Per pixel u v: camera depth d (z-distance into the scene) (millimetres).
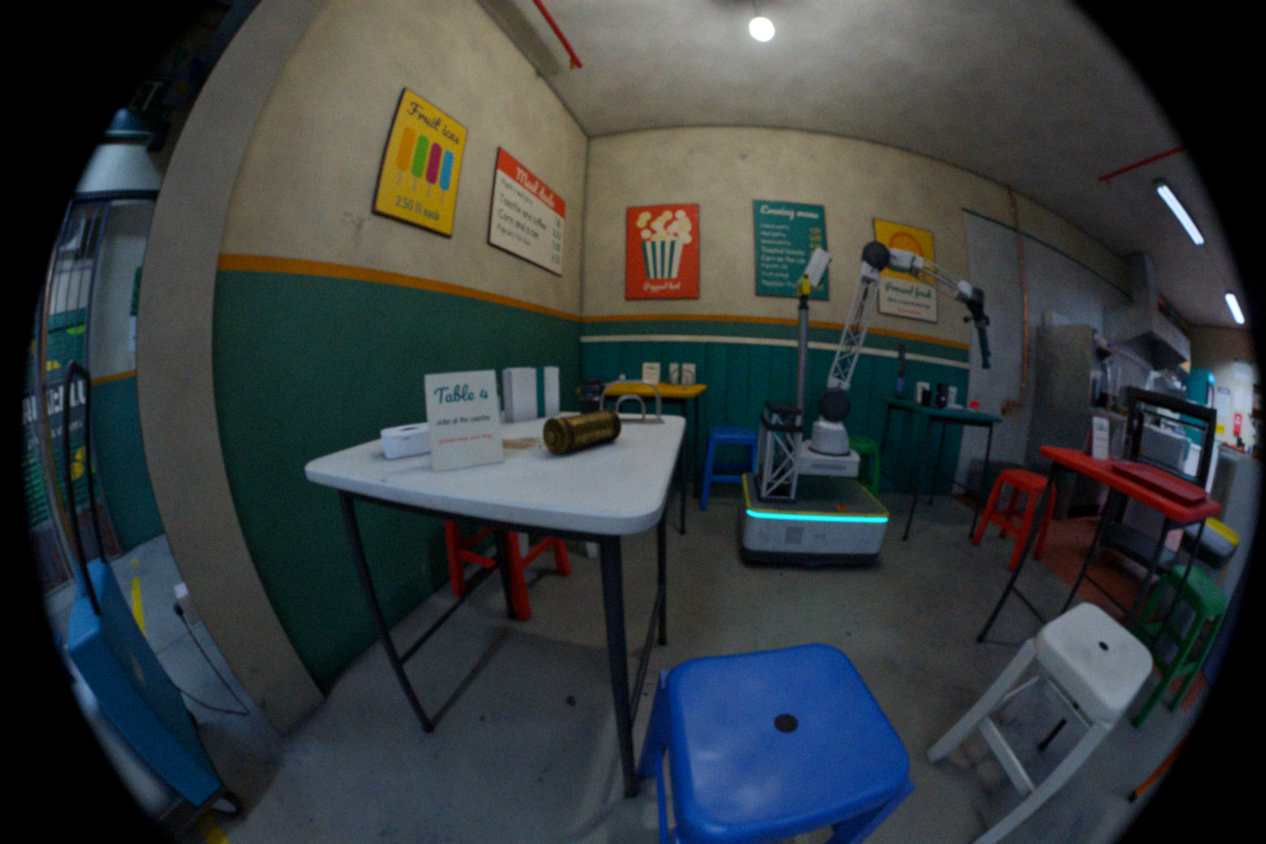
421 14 439
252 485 497
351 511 472
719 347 2314
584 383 824
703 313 2296
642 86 1498
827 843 246
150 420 198
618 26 948
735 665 429
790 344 2195
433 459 415
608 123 1931
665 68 1312
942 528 1619
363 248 744
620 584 396
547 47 1066
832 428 1397
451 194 1030
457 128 923
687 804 229
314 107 359
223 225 272
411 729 581
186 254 205
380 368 910
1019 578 987
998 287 1661
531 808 453
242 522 459
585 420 531
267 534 530
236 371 435
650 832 418
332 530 746
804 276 1465
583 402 825
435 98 757
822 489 1591
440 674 794
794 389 2263
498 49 910
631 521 322
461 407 439
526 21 829
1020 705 381
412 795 400
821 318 2122
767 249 2084
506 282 1540
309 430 673
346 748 444
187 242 196
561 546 1351
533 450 536
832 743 278
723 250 2162
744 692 381
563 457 500
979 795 259
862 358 2103
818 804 201
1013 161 1025
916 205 1715
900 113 1217
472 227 1217
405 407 1037
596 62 1246
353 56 353
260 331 484
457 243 1155
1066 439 1358
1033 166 916
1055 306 1479
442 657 863
